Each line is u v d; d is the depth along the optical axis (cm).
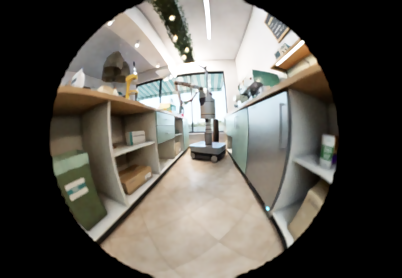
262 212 52.2
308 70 13.1
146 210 63.4
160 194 87.7
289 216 29.7
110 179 51.7
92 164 54.6
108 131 46.4
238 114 124.0
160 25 109.7
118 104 56.9
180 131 225.3
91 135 50.5
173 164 171.5
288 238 13.6
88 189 30.4
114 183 51.4
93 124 48.8
